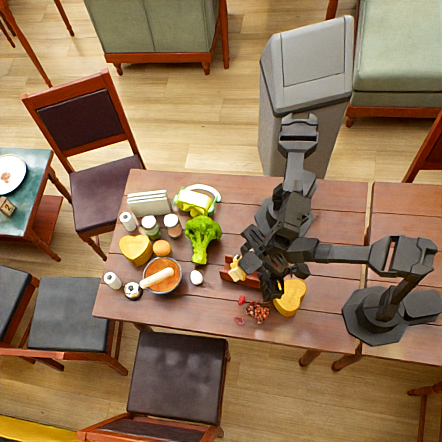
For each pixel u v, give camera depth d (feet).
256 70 8.350
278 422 6.209
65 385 7.034
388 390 6.059
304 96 5.297
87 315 5.981
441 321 3.879
